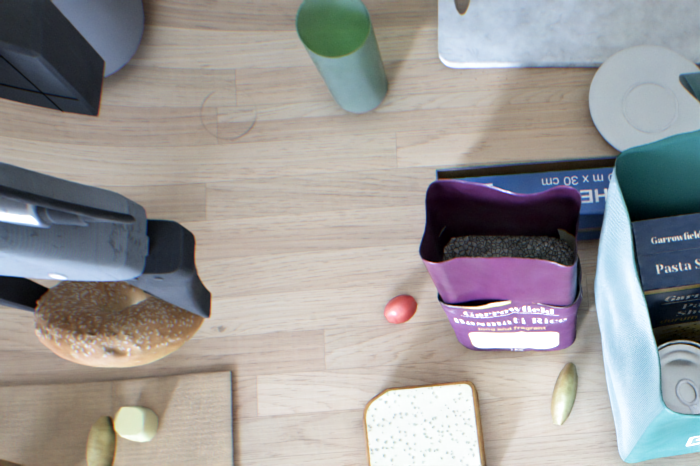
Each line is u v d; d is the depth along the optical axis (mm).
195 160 730
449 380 717
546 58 757
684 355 624
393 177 740
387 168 741
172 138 732
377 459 674
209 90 740
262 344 711
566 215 577
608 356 632
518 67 764
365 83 752
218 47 747
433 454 678
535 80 763
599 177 691
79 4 679
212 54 745
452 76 758
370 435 677
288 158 736
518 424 716
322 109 745
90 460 666
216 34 748
